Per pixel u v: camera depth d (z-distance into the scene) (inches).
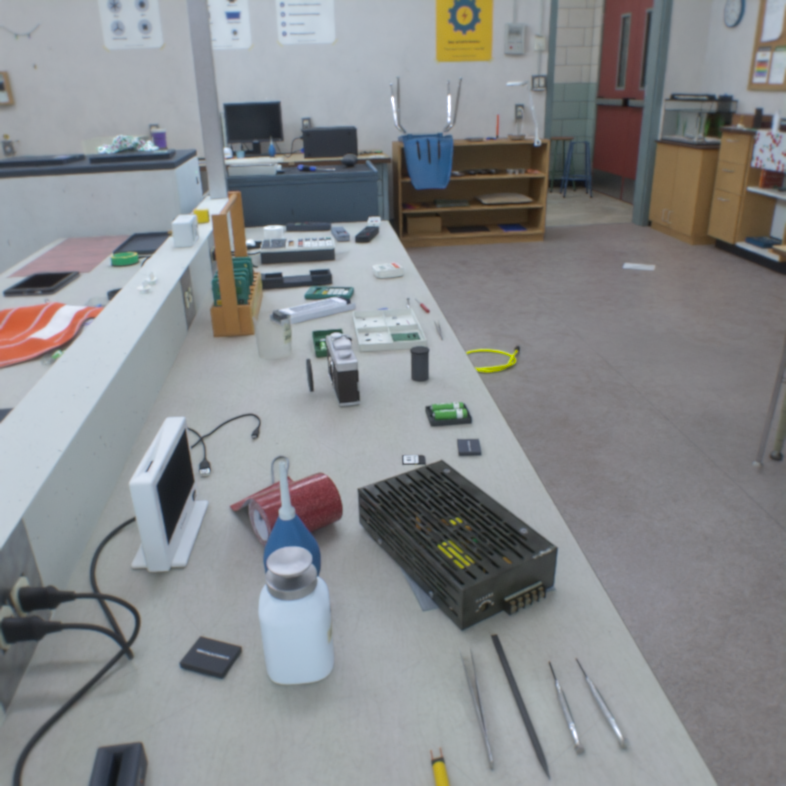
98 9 199.11
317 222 96.46
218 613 26.44
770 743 53.66
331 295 64.36
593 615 25.77
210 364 50.42
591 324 147.83
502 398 114.71
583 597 26.69
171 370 49.57
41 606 23.77
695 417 106.35
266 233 86.28
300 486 30.31
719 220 203.09
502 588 25.54
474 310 158.94
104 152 105.36
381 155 202.52
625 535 79.45
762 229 195.81
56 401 33.53
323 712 22.09
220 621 26.04
